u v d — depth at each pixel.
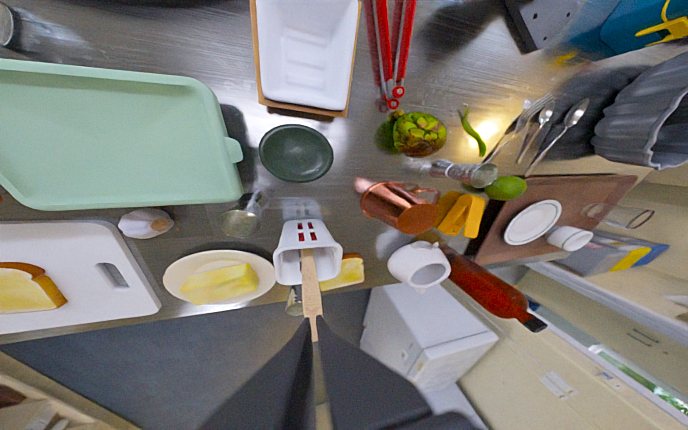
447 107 0.280
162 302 0.336
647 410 0.828
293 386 0.053
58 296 0.264
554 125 0.350
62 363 1.438
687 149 0.370
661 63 0.302
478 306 1.521
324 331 0.082
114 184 0.179
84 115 0.150
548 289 2.460
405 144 0.247
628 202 2.150
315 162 0.160
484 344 1.205
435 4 0.214
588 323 2.134
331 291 0.442
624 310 1.476
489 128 0.318
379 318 1.742
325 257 0.301
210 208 0.270
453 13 0.223
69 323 0.298
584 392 0.972
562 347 1.089
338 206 0.323
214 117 0.166
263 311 1.712
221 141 0.177
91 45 0.168
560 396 1.056
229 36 0.187
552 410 1.101
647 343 1.777
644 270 1.971
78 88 0.142
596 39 0.283
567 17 0.248
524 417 1.244
